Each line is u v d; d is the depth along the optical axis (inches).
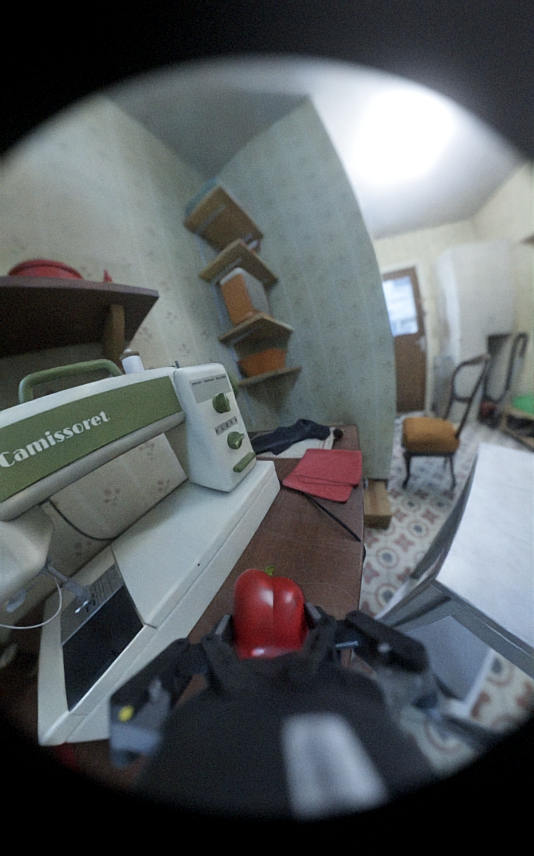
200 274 19.56
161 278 14.83
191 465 9.48
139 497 13.96
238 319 21.58
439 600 3.50
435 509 27.01
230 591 6.12
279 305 30.05
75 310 5.81
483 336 32.78
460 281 28.89
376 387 29.14
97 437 3.93
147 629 3.05
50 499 6.90
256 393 34.90
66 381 8.53
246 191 17.49
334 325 27.39
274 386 40.77
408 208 23.98
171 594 4.13
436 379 61.84
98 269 8.64
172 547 6.11
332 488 10.85
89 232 6.58
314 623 2.88
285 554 7.44
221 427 8.44
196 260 19.17
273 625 3.16
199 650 2.15
